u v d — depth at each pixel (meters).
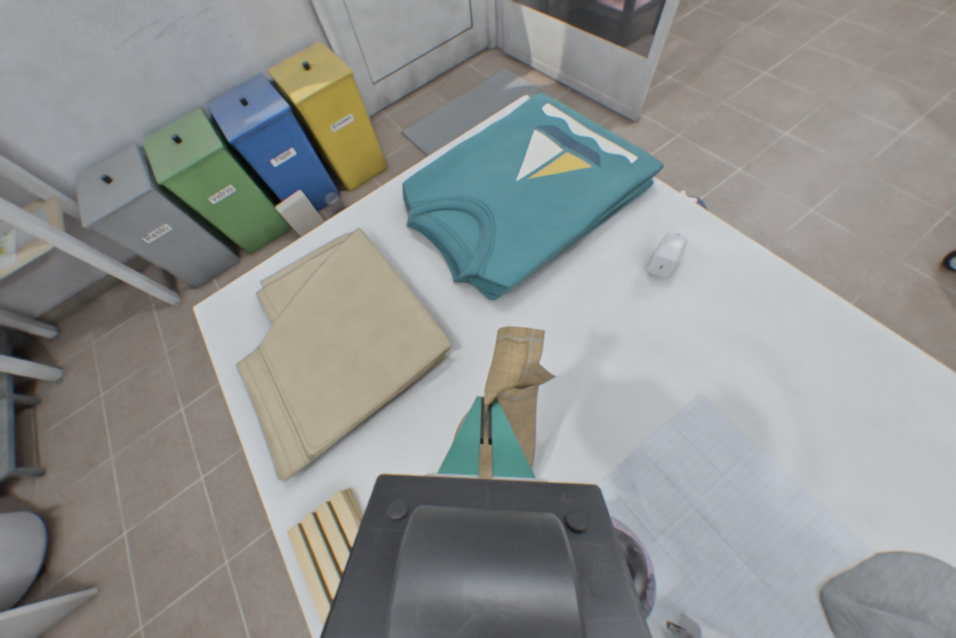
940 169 1.341
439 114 1.934
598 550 0.087
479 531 0.075
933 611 0.295
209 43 1.330
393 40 1.815
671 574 0.336
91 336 1.637
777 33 1.817
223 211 1.470
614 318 0.456
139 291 1.715
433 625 0.061
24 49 1.082
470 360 0.461
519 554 0.069
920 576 0.306
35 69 1.123
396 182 0.626
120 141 1.377
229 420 1.344
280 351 0.479
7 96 1.127
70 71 1.171
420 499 0.102
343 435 0.421
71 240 1.231
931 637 0.266
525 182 0.532
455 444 0.151
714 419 0.388
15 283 1.498
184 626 1.069
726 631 0.313
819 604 0.311
